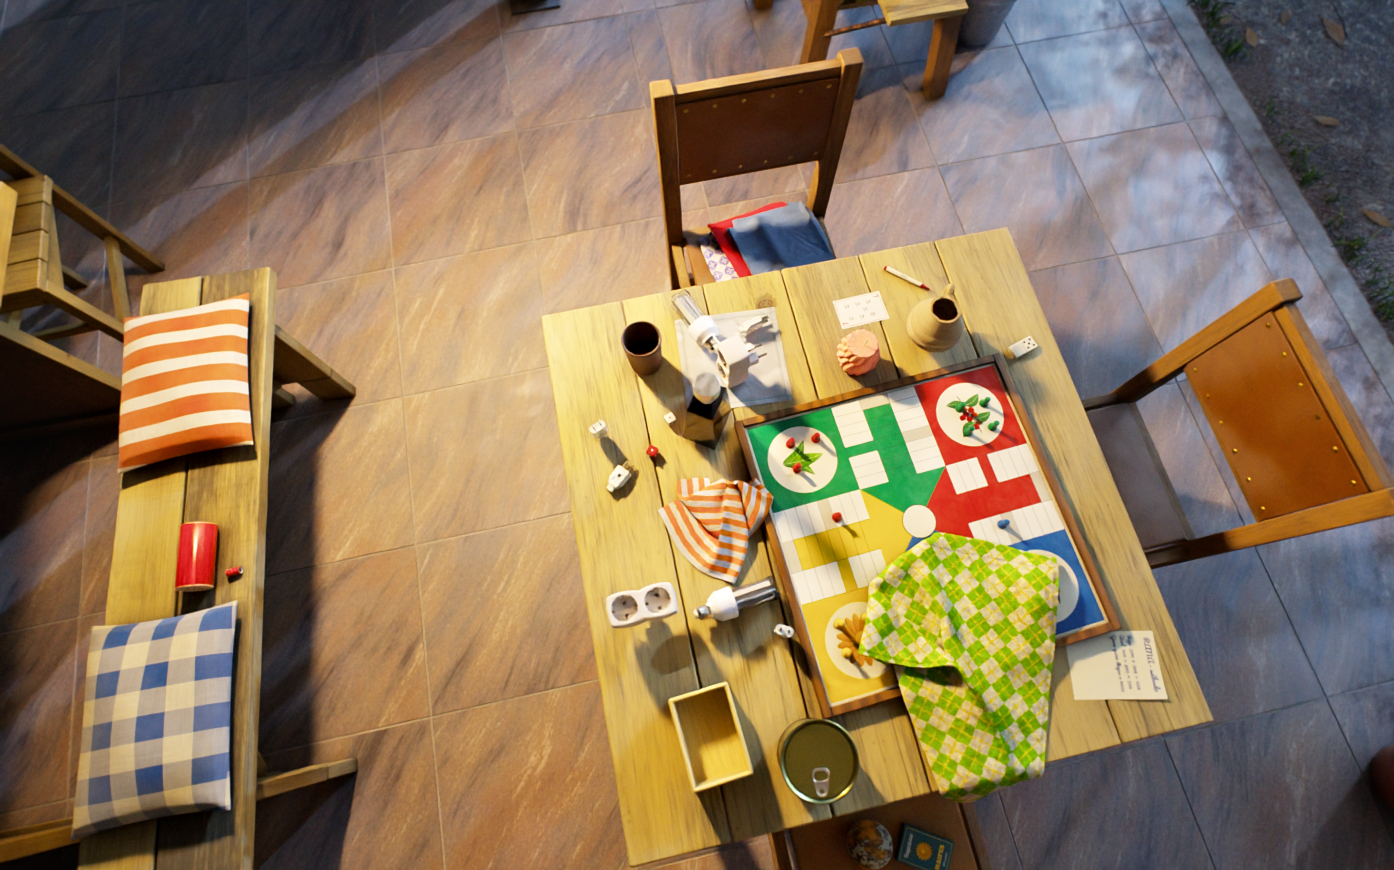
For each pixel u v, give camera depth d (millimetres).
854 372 1157
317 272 2129
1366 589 1803
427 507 1889
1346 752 1678
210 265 2139
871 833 1166
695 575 1083
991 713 995
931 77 2254
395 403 1987
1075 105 2321
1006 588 1054
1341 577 1813
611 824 1639
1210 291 2090
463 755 1689
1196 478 1902
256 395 1510
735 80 1247
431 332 2059
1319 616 1782
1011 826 1632
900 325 1220
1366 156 2249
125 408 1433
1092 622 1047
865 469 1127
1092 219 2175
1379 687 1726
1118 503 1116
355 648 1771
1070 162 2246
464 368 2021
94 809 1197
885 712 1017
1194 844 1617
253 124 2315
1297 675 1736
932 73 2238
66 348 2050
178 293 1593
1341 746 1683
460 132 2297
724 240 1590
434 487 1907
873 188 2215
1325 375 1056
